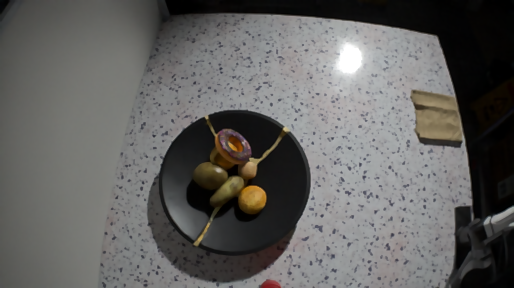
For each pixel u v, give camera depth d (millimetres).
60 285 513
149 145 870
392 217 749
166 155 797
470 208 725
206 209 765
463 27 2150
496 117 1517
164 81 966
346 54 985
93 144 708
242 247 693
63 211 571
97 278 690
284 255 726
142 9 901
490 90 1662
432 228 724
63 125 574
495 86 1593
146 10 932
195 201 772
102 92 735
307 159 777
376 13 2187
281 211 741
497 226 525
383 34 1025
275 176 795
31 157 465
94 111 704
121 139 866
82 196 656
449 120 853
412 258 694
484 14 2262
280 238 695
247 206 737
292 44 1009
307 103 908
